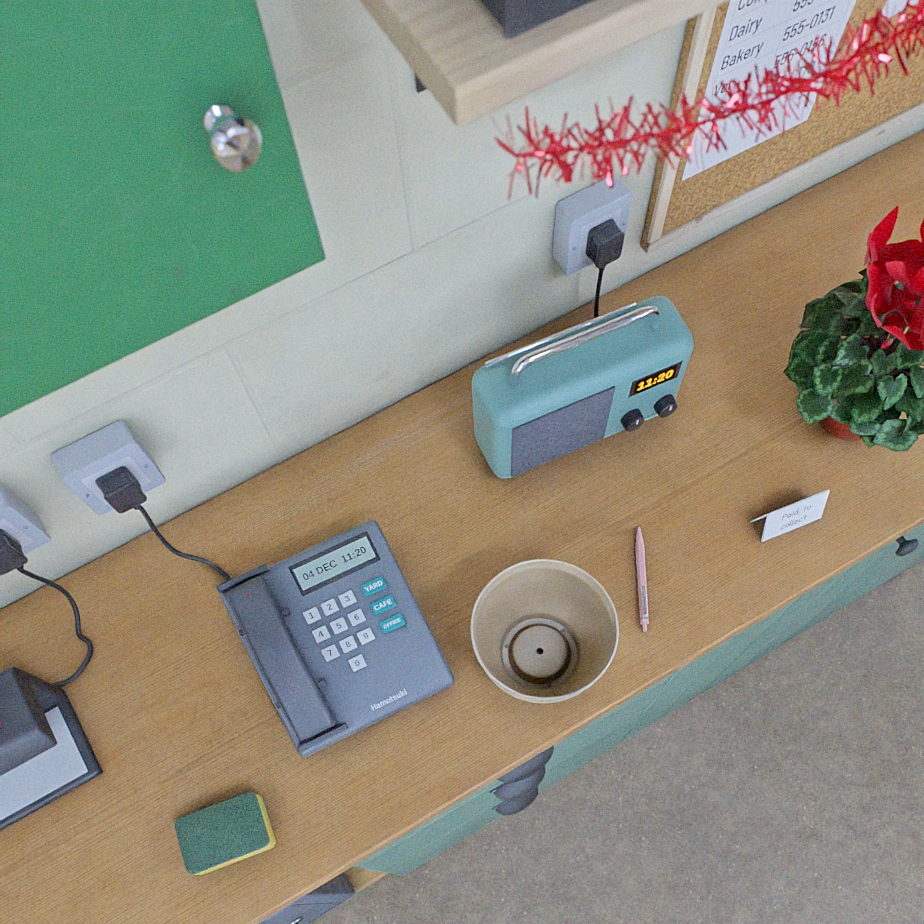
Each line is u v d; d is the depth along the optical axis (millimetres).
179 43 458
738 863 1783
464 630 986
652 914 1755
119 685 970
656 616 990
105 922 896
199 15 451
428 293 931
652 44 796
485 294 987
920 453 1048
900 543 1184
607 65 789
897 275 821
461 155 788
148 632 988
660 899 1763
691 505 1030
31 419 782
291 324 858
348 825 923
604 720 1224
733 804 1818
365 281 862
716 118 508
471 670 973
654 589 999
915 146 1186
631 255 1080
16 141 456
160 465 937
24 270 523
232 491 1040
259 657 879
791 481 1039
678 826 1805
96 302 571
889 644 1918
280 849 916
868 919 1749
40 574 989
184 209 546
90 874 910
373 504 1034
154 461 912
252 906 900
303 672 884
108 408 822
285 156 553
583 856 1789
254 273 623
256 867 911
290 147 549
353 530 936
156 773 941
